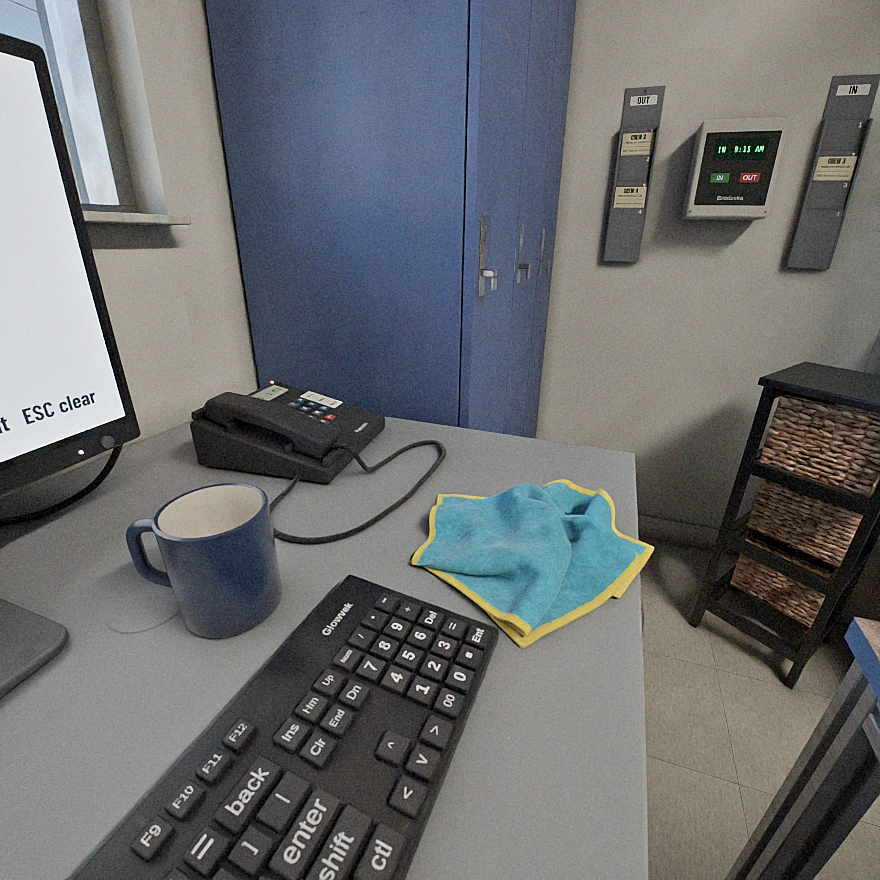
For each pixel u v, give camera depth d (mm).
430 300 723
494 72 632
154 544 452
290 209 750
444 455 630
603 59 1224
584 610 371
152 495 540
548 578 368
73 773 251
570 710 293
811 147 1137
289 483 571
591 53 1228
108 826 227
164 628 352
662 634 1272
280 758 247
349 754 252
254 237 795
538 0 802
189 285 743
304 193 730
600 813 237
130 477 581
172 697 298
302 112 681
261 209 769
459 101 601
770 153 1084
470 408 780
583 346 1540
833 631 1272
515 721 286
